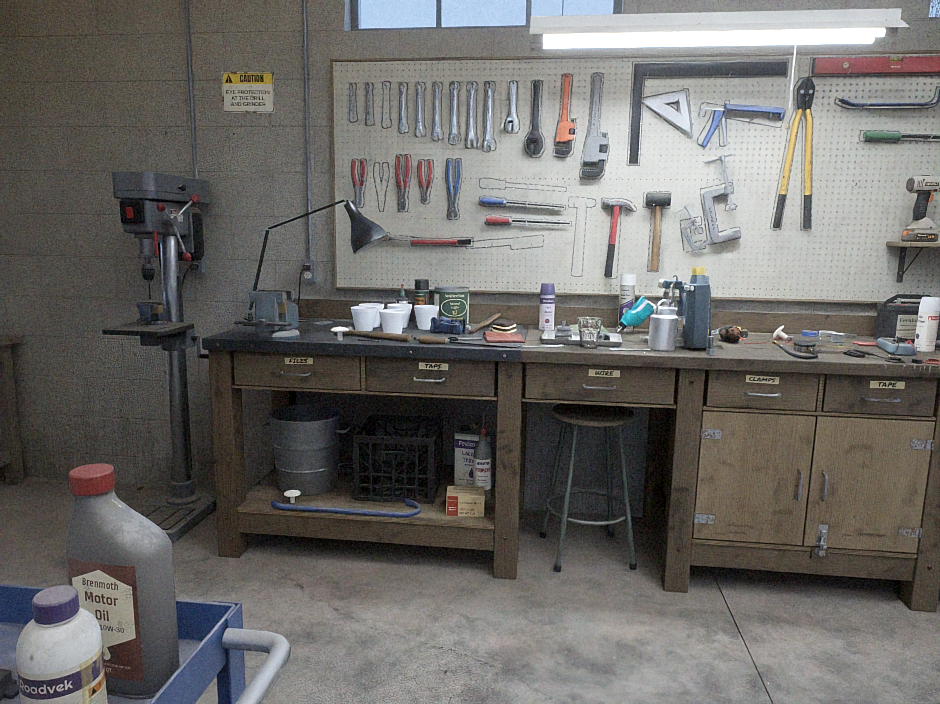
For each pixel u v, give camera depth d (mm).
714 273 2973
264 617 2342
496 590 2543
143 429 3478
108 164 3260
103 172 3272
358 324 2801
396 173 3071
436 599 2474
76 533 678
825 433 2384
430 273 3130
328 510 2678
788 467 2420
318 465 2834
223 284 3291
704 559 2523
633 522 3163
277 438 2822
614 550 2880
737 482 2452
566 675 2061
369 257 3153
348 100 3043
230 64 3107
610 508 2973
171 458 3486
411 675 2049
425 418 3059
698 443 2443
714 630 2308
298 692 1966
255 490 2905
